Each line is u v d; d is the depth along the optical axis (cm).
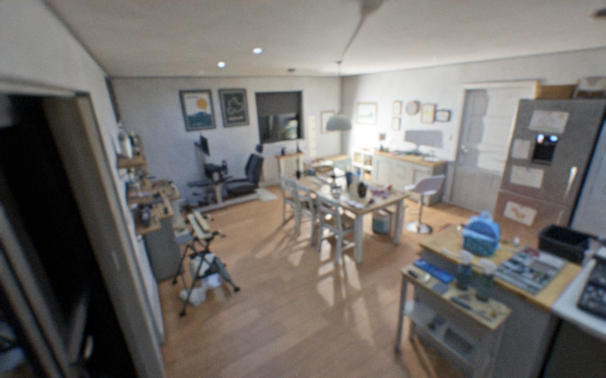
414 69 484.9
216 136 523.9
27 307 87.5
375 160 554.7
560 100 282.9
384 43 214.2
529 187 316.5
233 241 388.0
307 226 422.6
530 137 305.8
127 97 431.5
